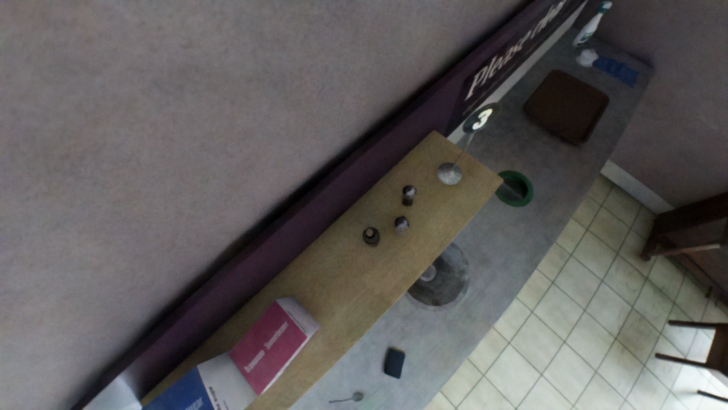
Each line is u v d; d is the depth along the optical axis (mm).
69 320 227
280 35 205
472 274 803
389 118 482
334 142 396
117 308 276
